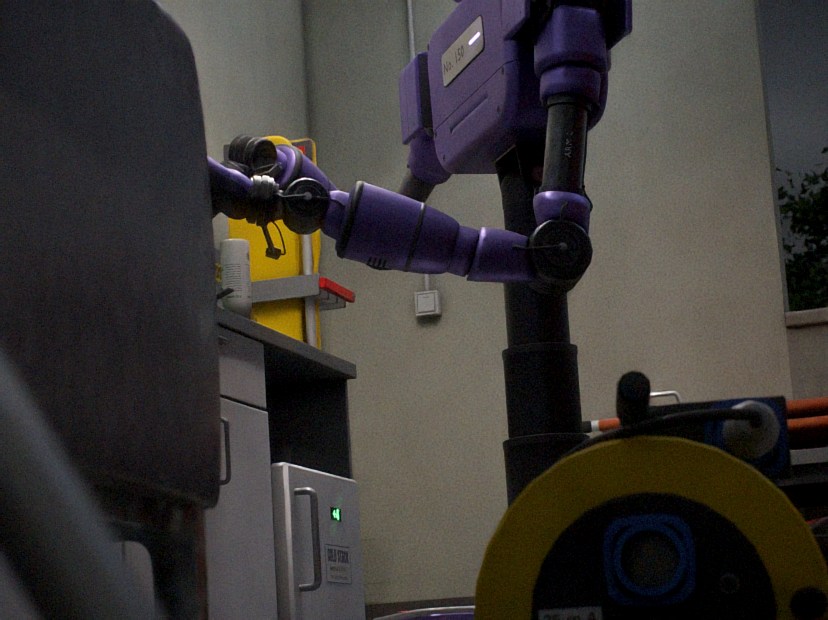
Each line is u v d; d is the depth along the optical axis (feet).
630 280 20.728
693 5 21.019
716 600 5.290
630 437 5.436
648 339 20.571
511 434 13.030
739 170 20.587
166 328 5.279
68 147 4.639
